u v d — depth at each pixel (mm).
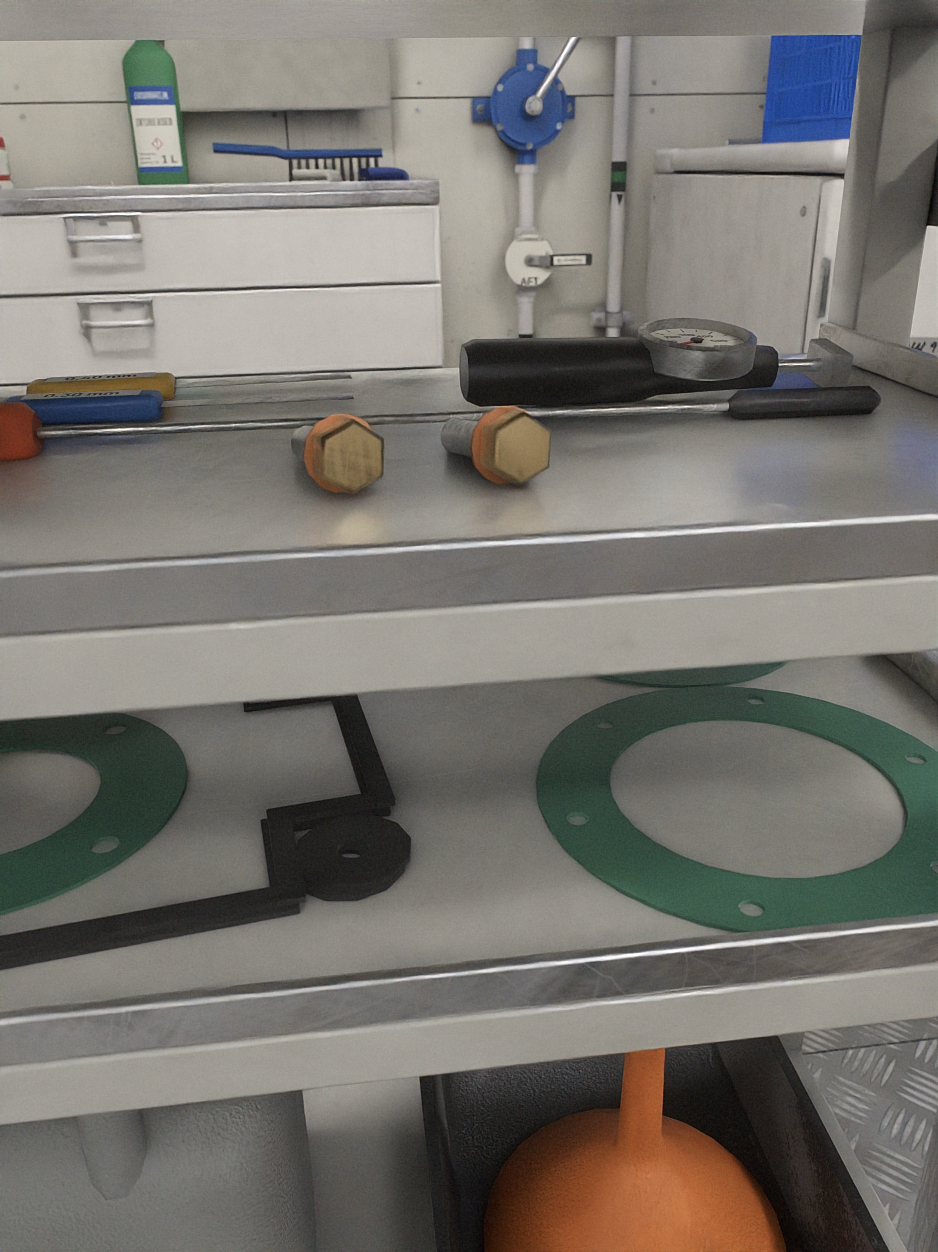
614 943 309
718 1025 296
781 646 247
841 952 292
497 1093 664
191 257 1507
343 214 1510
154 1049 275
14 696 228
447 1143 614
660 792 382
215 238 1501
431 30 427
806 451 352
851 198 494
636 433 380
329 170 1577
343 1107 661
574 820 367
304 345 1577
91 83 1777
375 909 325
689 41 1867
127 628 226
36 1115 277
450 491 317
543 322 2037
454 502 306
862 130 479
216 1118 401
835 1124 642
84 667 227
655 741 416
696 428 385
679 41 1865
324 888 332
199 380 492
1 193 1441
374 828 358
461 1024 283
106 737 424
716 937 288
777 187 1378
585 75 1868
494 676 241
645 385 422
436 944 310
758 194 1440
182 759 407
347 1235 582
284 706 449
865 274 490
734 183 1523
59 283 1499
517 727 428
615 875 336
